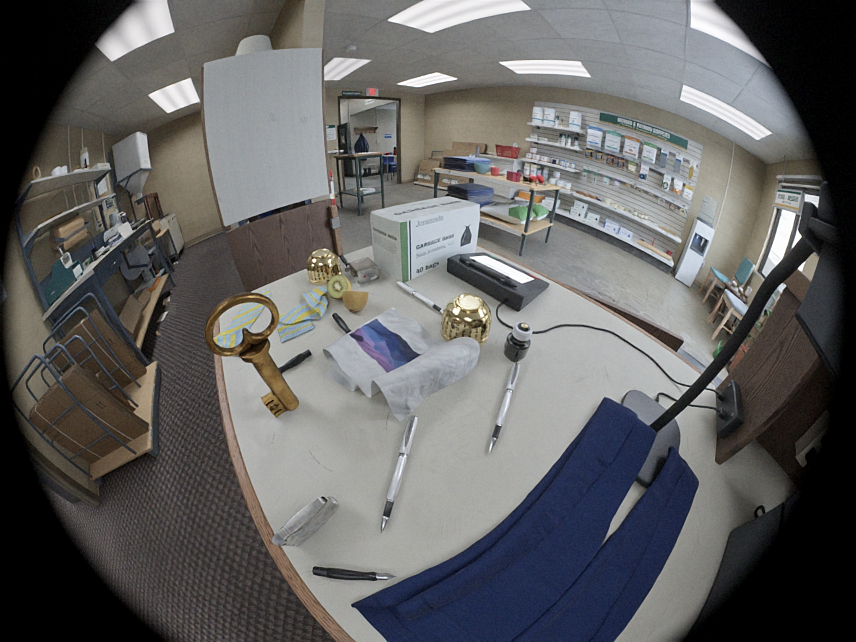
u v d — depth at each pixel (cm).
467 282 46.9
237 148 76.6
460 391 28.1
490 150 422.5
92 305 71.9
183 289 185.6
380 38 151.7
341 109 609.7
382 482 19.3
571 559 11.0
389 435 23.5
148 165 142.2
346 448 21.9
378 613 8.4
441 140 498.8
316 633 21.6
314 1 45.1
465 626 7.2
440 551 13.9
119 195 117.2
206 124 58.3
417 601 9.0
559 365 30.8
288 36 68.4
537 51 149.2
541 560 11.7
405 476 19.9
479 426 24.4
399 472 19.5
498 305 39.7
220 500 56.4
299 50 62.9
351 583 10.8
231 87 55.2
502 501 17.5
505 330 36.7
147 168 139.7
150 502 36.6
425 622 7.8
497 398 27.2
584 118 254.0
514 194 406.0
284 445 21.2
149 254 150.3
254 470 18.1
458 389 28.3
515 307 40.1
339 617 7.5
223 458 72.6
